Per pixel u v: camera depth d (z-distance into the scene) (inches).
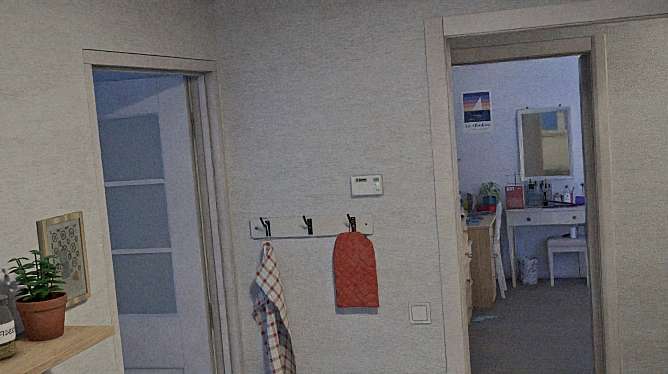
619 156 156.86
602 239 159.13
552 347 234.60
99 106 128.27
